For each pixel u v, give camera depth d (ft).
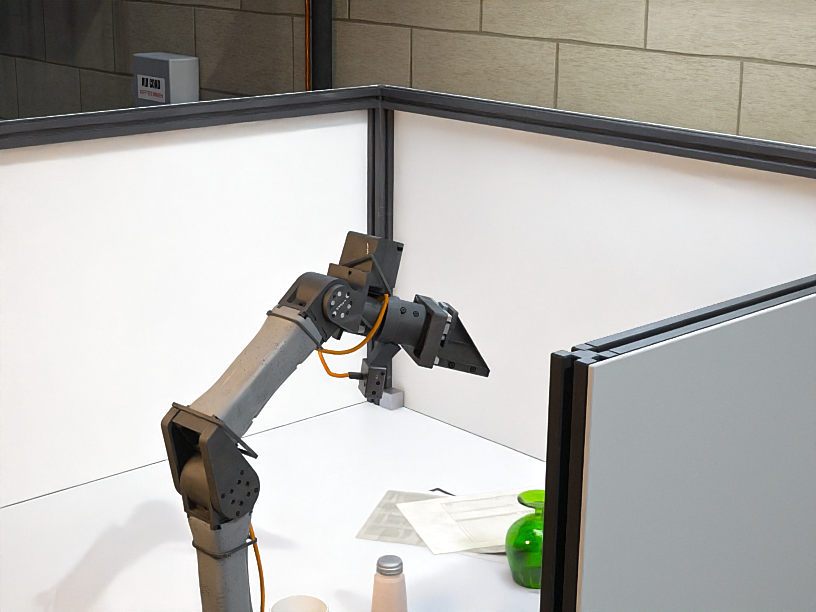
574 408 3.489
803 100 6.989
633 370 3.532
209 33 10.938
